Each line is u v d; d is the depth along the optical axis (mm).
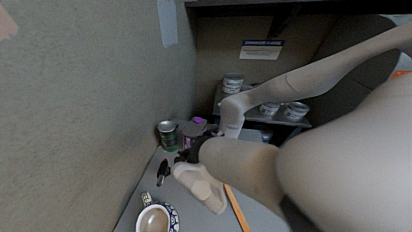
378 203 52
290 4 747
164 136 525
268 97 398
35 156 189
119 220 406
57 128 211
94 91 266
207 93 1586
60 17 194
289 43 1067
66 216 247
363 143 71
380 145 67
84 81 243
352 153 67
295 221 93
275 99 378
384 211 51
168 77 653
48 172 208
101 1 252
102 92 285
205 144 217
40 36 176
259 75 1297
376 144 68
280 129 1375
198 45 1239
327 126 104
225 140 198
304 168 73
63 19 198
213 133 317
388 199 52
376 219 51
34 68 175
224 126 576
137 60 389
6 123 158
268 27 1029
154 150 614
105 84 290
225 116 542
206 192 179
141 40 394
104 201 340
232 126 552
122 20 310
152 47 461
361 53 221
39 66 179
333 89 824
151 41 449
